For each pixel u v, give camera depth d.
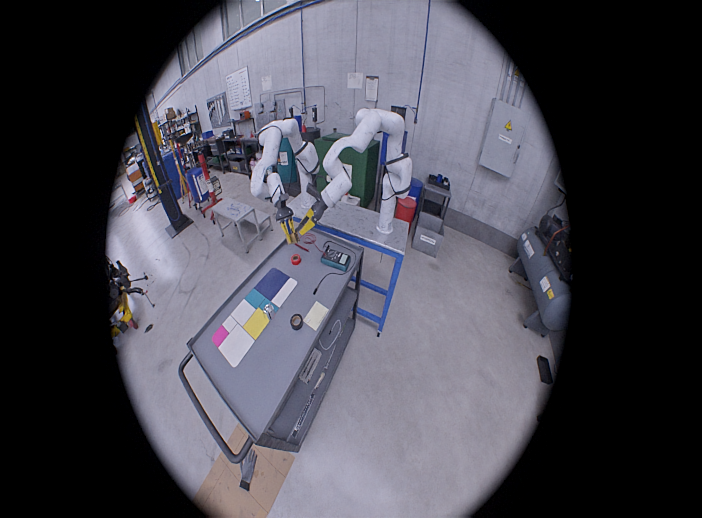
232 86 3.609
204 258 2.240
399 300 1.856
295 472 0.922
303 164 1.142
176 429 0.936
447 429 1.057
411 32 1.712
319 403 1.062
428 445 1.007
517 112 1.392
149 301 1.552
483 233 2.546
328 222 1.197
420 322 1.678
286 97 3.175
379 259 2.276
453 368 1.359
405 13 1.601
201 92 4.276
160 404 1.014
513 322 1.599
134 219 3.254
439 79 1.871
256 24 2.496
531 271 1.572
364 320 1.700
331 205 0.732
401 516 0.741
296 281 0.874
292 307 0.776
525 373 1.205
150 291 1.787
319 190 3.117
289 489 0.851
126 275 1.346
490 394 1.163
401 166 0.831
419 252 2.388
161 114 6.711
